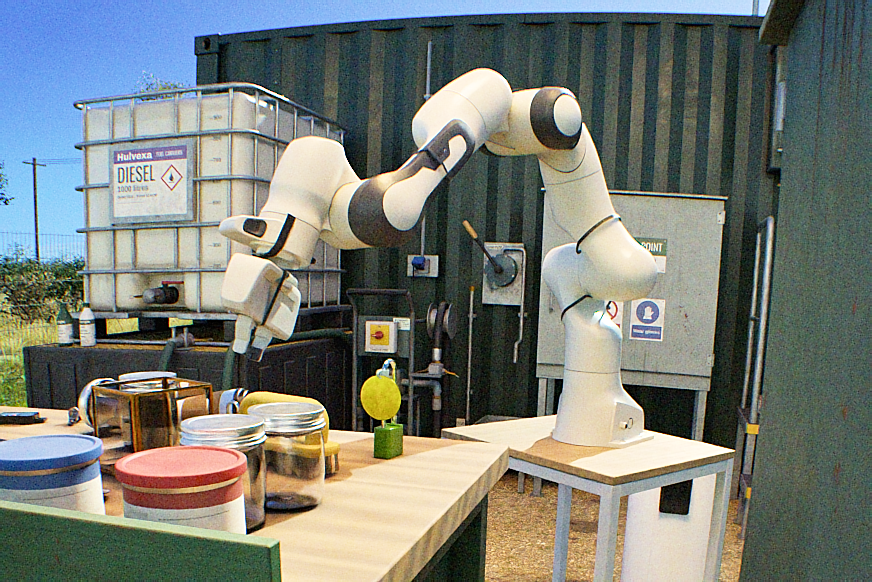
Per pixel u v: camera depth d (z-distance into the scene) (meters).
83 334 3.263
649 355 3.668
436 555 0.795
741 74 3.674
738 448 4.043
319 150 0.982
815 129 0.648
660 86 3.749
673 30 3.657
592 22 3.736
